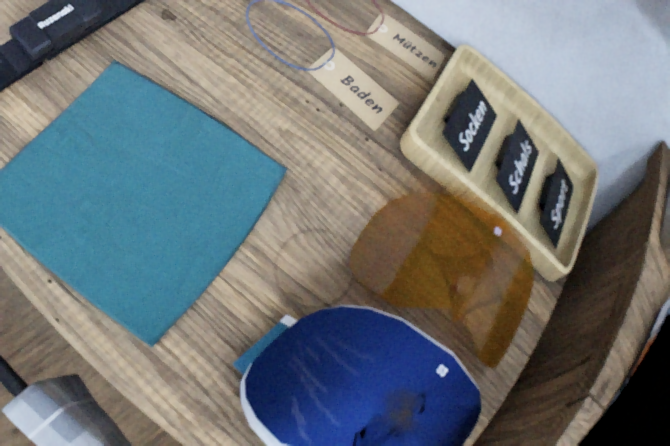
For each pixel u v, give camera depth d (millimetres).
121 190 320
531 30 330
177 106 360
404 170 327
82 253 293
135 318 268
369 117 354
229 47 395
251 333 262
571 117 322
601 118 289
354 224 304
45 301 274
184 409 233
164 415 230
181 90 370
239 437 219
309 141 344
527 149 316
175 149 339
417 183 320
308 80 376
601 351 130
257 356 240
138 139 343
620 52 251
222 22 411
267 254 294
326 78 376
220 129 348
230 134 346
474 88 348
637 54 233
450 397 168
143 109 358
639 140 247
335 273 284
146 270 287
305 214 310
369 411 172
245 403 202
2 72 370
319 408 182
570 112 322
